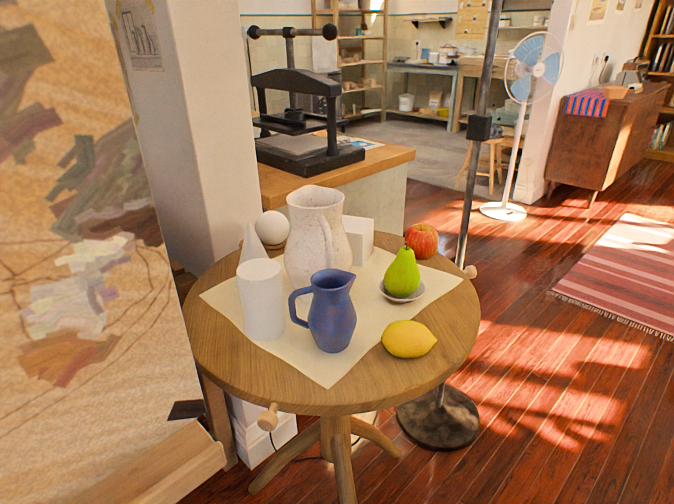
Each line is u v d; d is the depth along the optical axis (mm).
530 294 2161
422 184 3659
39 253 356
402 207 1502
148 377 476
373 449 1390
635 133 2989
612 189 3470
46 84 320
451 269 871
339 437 977
